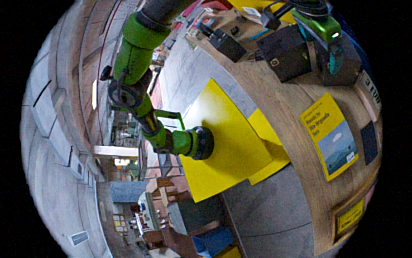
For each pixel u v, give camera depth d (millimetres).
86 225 1444
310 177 193
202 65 1991
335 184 121
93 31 1329
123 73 114
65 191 1163
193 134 494
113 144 8239
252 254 761
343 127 113
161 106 3675
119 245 2079
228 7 435
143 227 2986
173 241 2476
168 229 2754
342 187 96
